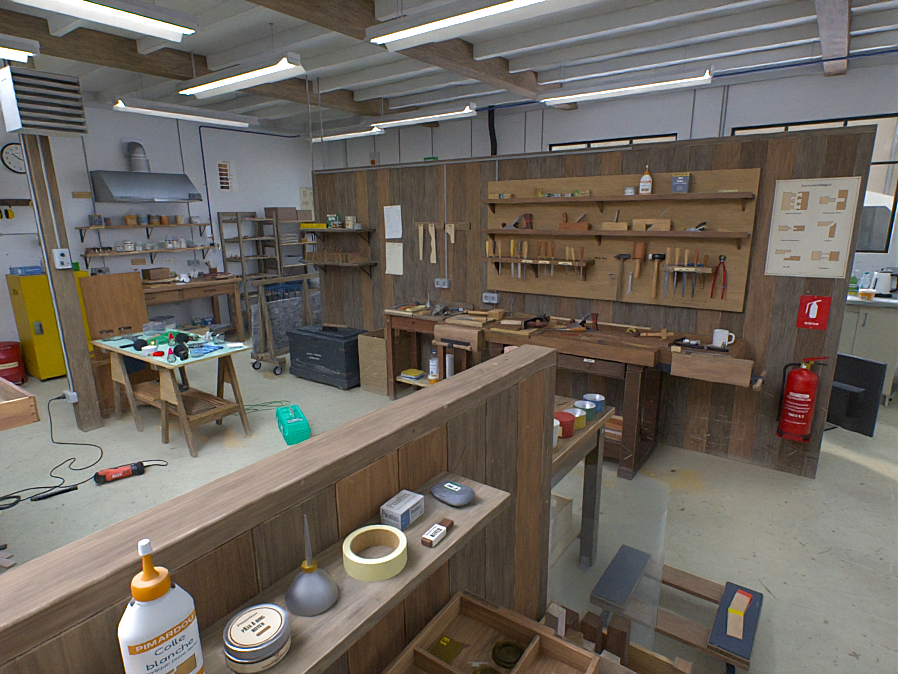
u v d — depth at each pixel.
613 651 1.406
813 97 4.787
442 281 4.658
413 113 5.900
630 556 2.361
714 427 3.601
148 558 0.536
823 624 2.163
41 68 4.839
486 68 4.481
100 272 6.054
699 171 3.297
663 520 2.897
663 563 2.547
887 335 4.360
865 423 3.770
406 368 5.056
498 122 6.670
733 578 2.438
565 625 1.475
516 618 1.014
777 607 2.258
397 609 1.015
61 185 5.693
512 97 6.018
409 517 0.887
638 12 3.531
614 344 3.247
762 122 5.051
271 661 0.612
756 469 3.446
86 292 4.301
